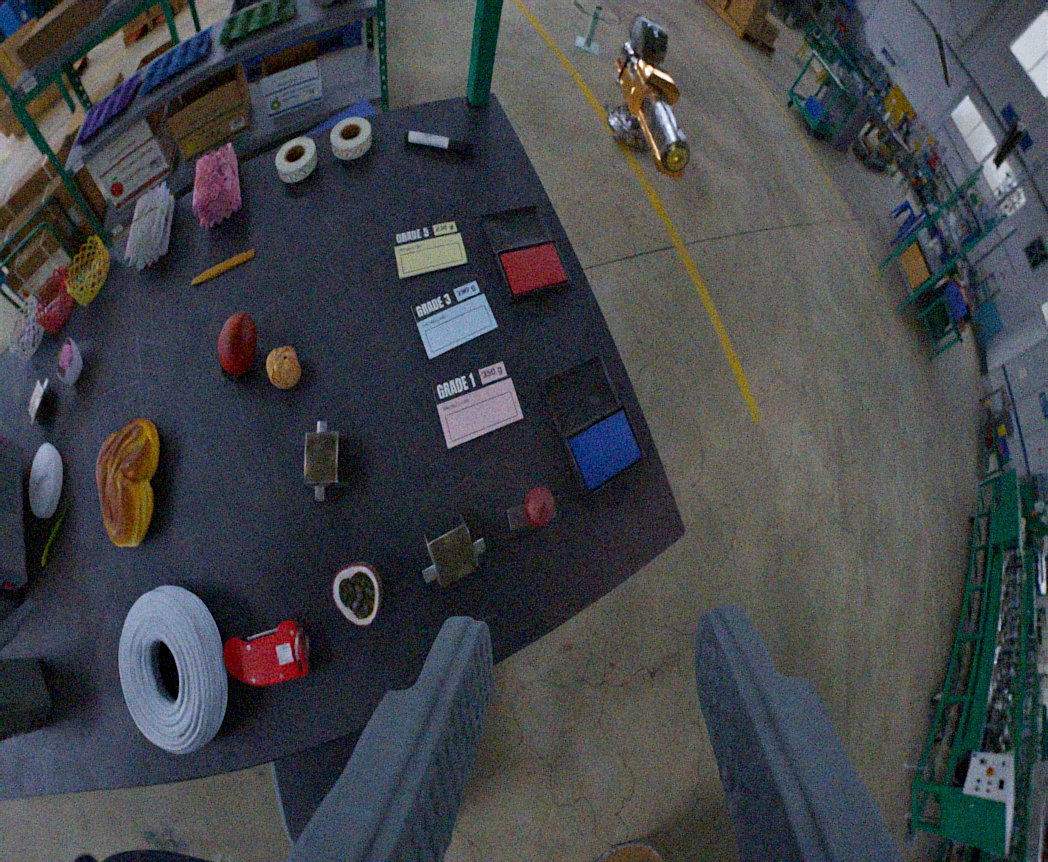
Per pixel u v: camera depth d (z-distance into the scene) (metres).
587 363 0.545
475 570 0.442
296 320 0.480
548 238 0.596
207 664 0.303
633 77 1.862
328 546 0.414
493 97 0.689
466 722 0.066
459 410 0.489
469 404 0.494
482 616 0.429
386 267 0.528
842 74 2.598
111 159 0.926
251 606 0.373
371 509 0.437
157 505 0.369
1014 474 1.797
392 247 0.540
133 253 0.413
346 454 0.447
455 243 0.559
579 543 0.475
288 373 0.430
